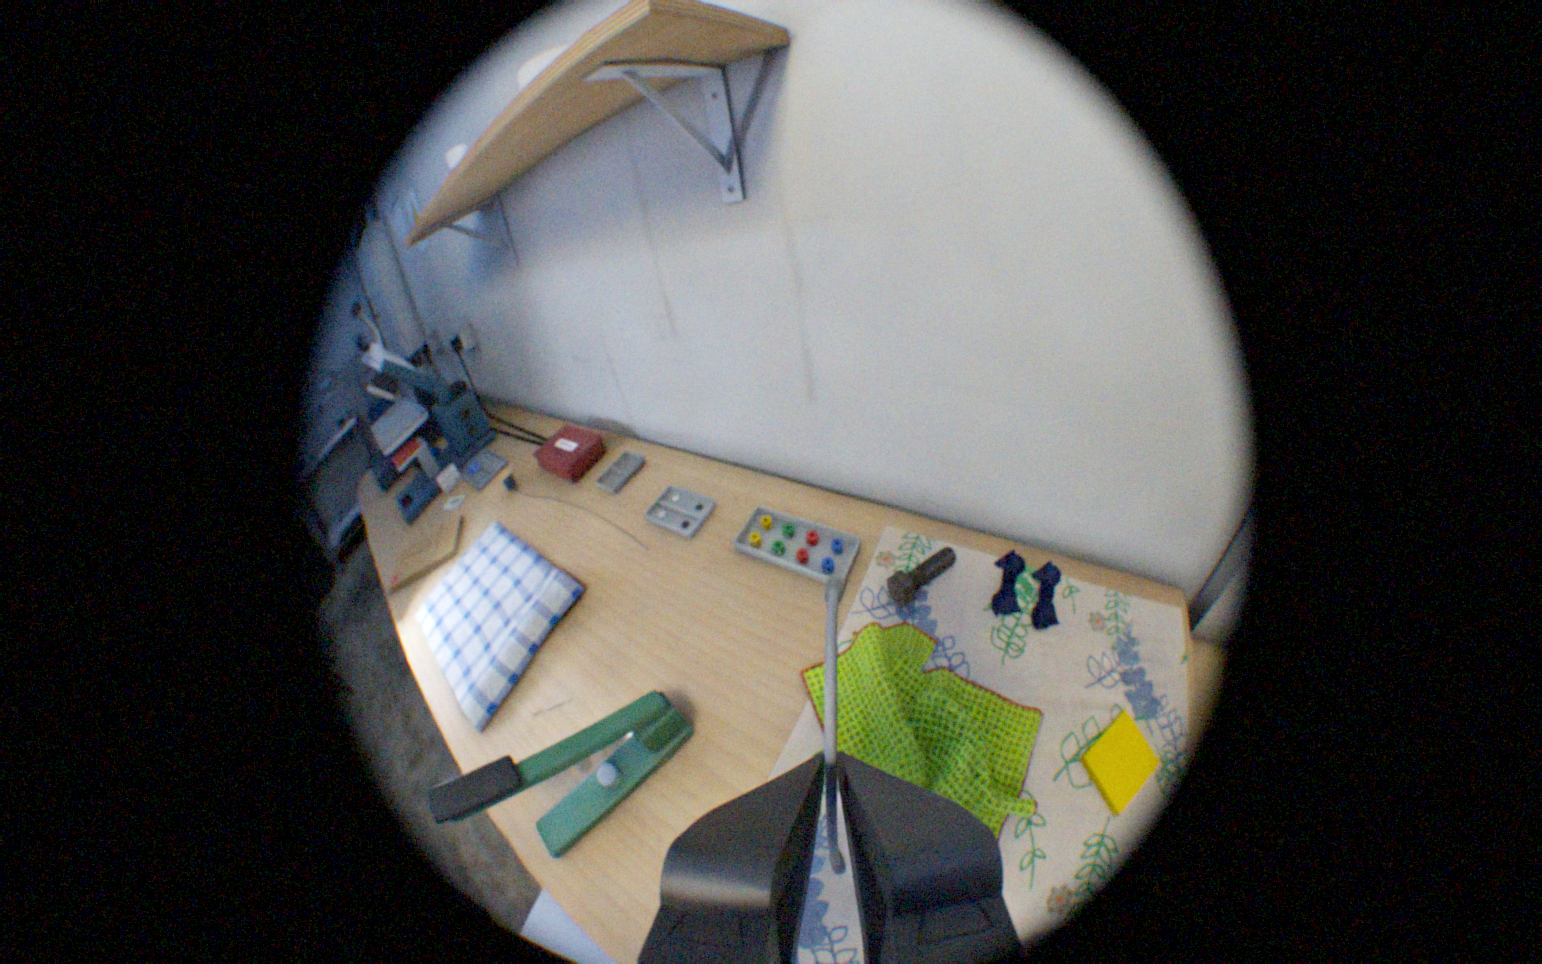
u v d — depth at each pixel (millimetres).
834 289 427
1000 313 346
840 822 299
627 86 291
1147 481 335
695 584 522
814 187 364
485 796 212
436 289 987
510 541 628
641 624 488
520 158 399
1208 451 267
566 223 553
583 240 559
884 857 51
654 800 332
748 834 61
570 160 469
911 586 428
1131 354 284
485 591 553
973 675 372
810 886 260
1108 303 274
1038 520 453
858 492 592
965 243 325
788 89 305
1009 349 361
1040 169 244
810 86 295
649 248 512
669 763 359
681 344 595
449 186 334
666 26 176
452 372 1322
